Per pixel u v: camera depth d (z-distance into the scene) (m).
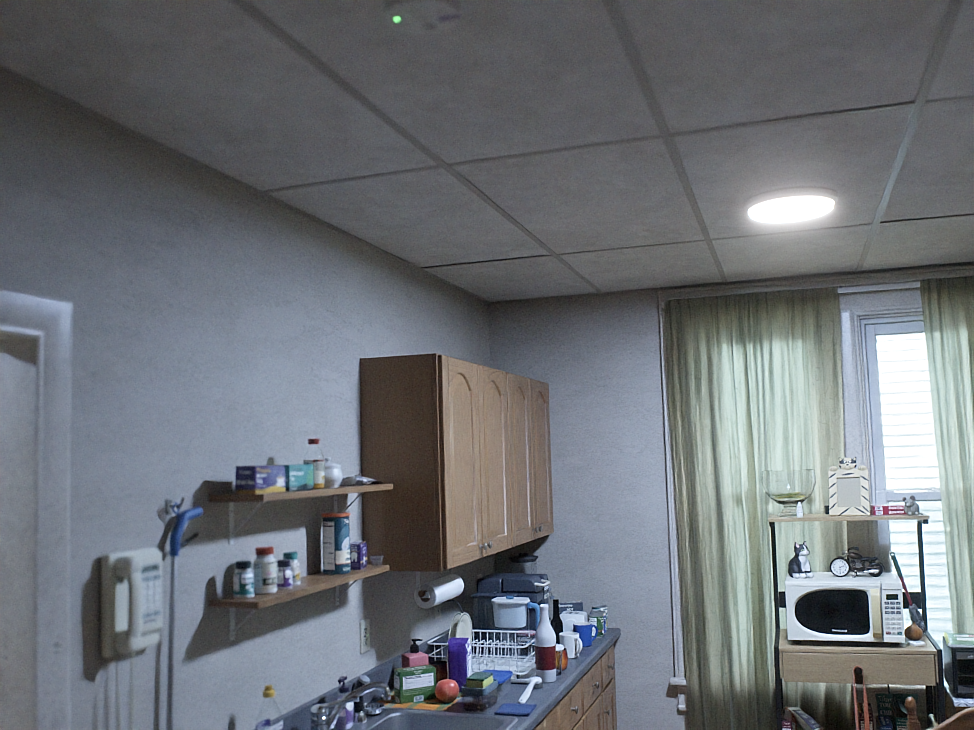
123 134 2.131
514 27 1.693
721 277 4.194
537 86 1.971
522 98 2.035
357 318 3.269
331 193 2.717
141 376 2.149
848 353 4.119
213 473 2.398
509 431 3.866
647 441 4.397
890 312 4.078
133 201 2.155
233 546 2.462
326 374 3.025
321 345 3.004
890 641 3.495
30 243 1.842
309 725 2.734
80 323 1.967
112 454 2.038
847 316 4.134
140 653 2.080
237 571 2.365
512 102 2.057
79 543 1.923
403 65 1.843
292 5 1.579
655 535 4.346
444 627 3.881
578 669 3.522
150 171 2.220
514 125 2.202
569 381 4.548
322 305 3.026
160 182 2.255
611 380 4.480
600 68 1.886
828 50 1.821
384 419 3.211
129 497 2.083
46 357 1.851
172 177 2.302
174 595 2.165
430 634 3.731
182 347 2.305
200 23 1.631
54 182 1.914
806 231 3.344
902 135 2.328
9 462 1.832
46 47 1.695
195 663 2.270
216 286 2.461
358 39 1.720
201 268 2.400
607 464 4.451
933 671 3.406
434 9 1.525
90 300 2.000
